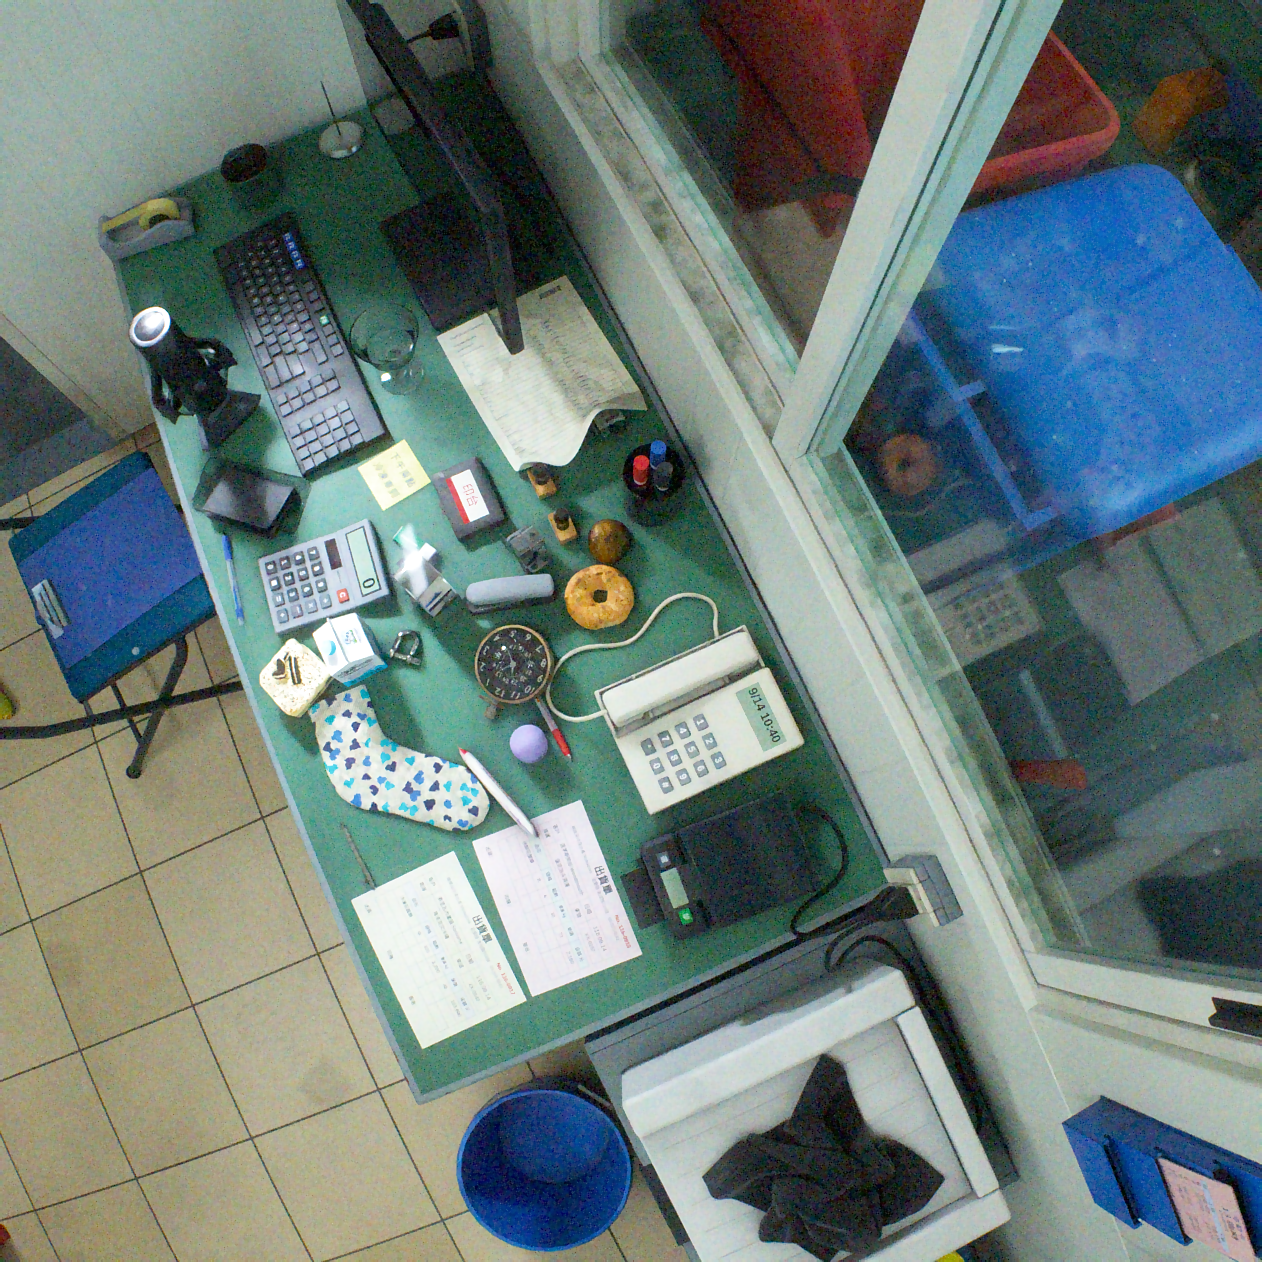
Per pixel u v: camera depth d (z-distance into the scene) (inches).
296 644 50.30
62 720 79.74
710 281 44.71
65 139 51.53
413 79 40.50
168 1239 71.19
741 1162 42.47
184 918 76.80
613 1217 62.56
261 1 49.48
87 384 75.26
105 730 79.68
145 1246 70.93
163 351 44.91
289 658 49.81
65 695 80.18
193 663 80.99
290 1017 75.50
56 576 63.50
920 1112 44.38
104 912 76.65
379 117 51.65
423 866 49.79
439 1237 72.23
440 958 48.91
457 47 60.47
